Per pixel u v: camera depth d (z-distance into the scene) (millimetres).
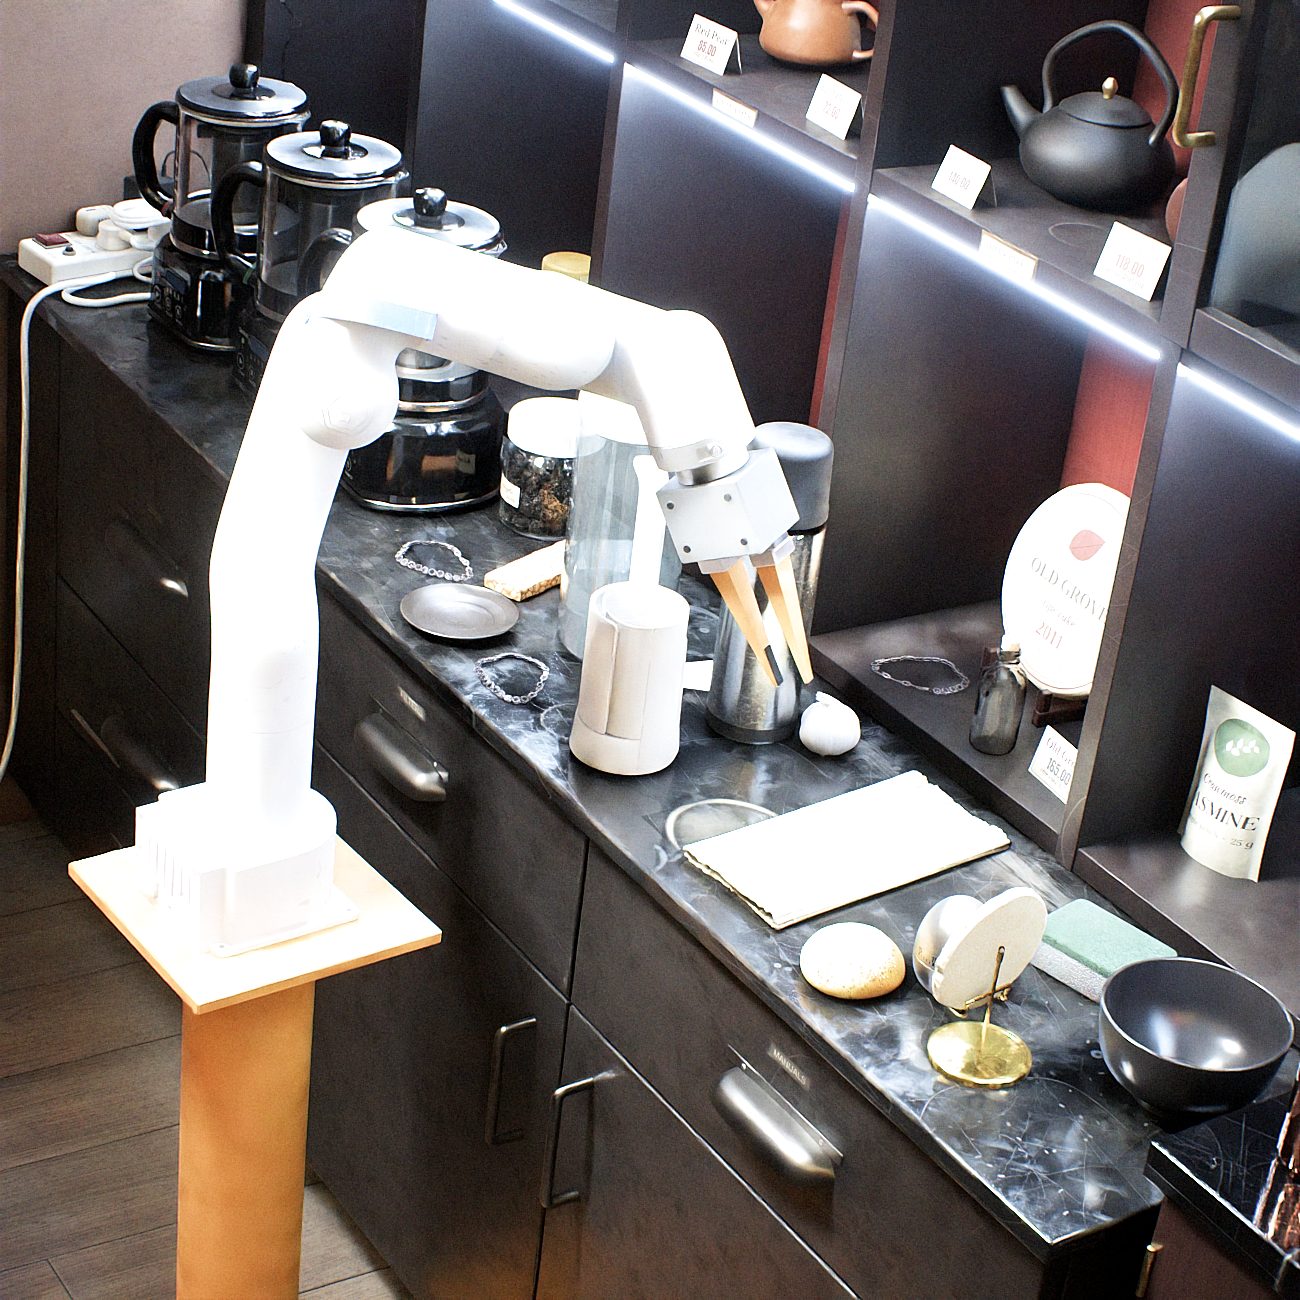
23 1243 2771
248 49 3142
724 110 2361
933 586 2464
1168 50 2273
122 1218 2826
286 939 2116
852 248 2242
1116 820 2146
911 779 2225
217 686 2045
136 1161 2911
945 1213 1855
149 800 2996
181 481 2764
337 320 1911
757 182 2628
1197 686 2124
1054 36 2242
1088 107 2152
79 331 2913
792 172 2645
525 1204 2391
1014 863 2148
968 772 2235
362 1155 2674
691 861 2097
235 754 2061
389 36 3195
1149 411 1977
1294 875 2131
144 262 3034
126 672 2988
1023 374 2403
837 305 2273
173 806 2129
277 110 2803
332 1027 2680
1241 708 2091
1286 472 2064
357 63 3188
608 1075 2223
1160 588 2045
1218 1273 1712
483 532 2576
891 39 2151
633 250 2585
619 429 2258
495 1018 2376
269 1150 2227
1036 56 2241
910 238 2258
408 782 2383
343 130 2676
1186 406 1968
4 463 3231
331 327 1914
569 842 2210
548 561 2503
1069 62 2264
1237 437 2014
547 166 2946
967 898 1954
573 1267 2335
